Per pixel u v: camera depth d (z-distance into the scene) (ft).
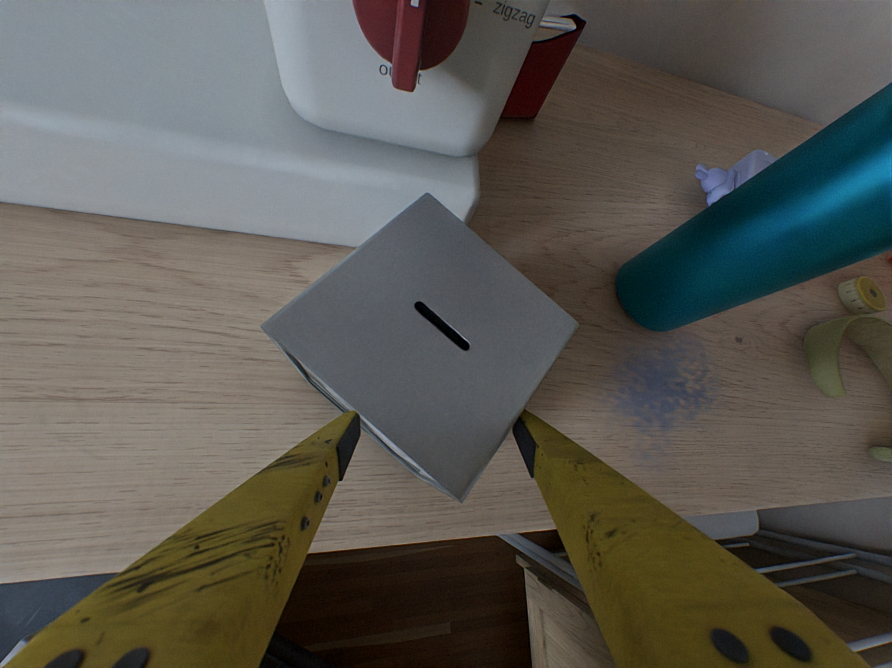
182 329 0.618
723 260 0.666
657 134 1.245
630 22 1.326
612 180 1.089
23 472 0.500
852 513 2.031
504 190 0.946
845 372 1.099
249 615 0.192
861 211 0.494
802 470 0.915
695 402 0.887
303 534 0.270
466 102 0.480
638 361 0.879
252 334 0.647
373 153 0.573
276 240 0.720
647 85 1.336
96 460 0.527
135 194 0.577
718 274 0.686
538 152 1.035
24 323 0.557
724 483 0.832
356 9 0.335
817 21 1.334
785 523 2.343
